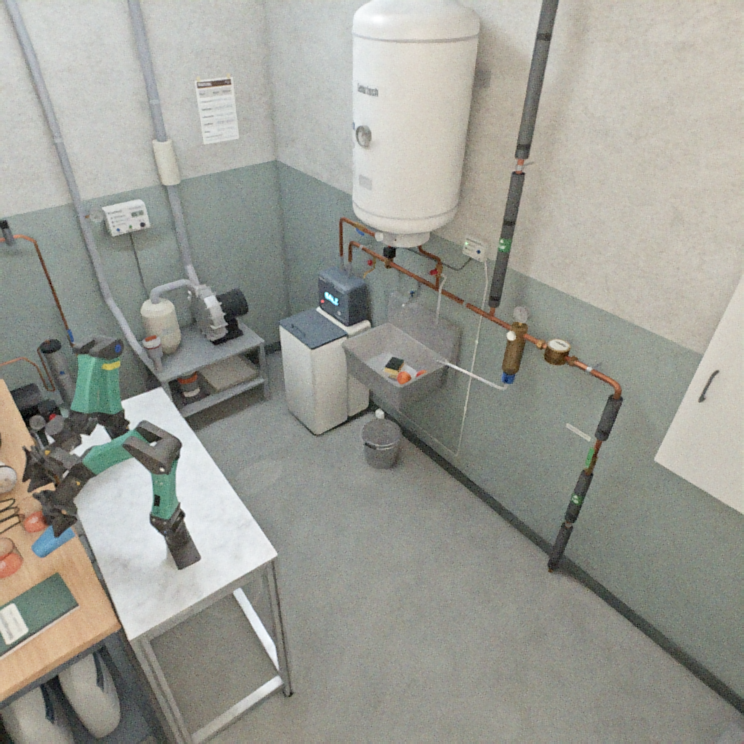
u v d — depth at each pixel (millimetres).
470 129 2120
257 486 3019
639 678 2246
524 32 1812
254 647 2338
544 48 1695
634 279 1831
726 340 1547
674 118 1564
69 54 2445
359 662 2290
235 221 3325
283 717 2129
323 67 2655
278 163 3296
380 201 2042
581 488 2241
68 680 1697
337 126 2737
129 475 1884
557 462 2417
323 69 2660
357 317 3052
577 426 2253
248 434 3339
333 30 2507
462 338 2592
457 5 1751
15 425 2133
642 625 2379
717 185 1543
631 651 2330
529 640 2364
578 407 2212
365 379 2737
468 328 2535
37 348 2796
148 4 2535
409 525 2819
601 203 1822
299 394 3255
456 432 2908
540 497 2589
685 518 2022
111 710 1872
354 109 1978
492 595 2524
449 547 2720
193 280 3207
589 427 2207
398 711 2146
